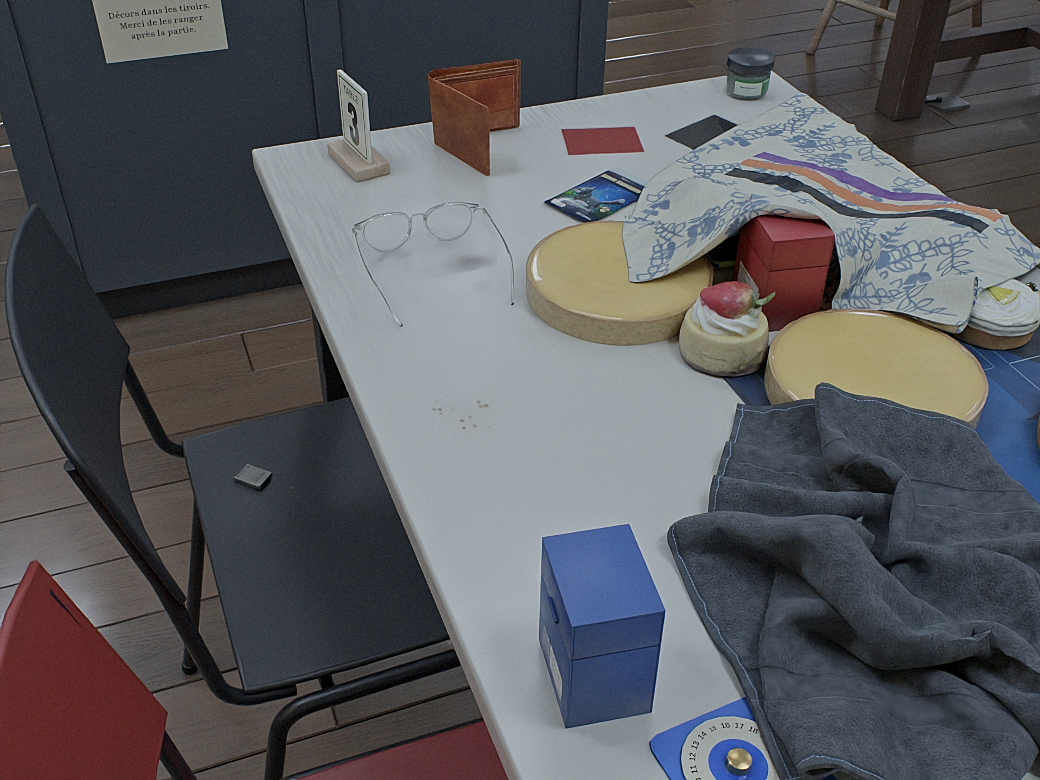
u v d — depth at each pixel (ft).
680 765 2.322
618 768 2.323
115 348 4.052
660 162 4.371
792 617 2.479
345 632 3.781
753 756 2.332
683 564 2.732
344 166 4.274
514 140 4.506
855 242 3.503
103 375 3.865
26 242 3.567
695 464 3.037
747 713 2.421
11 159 9.470
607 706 2.377
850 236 3.497
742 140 4.492
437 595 2.713
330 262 3.800
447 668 3.761
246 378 7.230
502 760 2.406
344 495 4.321
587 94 7.819
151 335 7.580
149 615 5.731
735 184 4.184
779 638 2.470
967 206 3.879
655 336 3.448
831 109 10.359
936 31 9.728
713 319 3.273
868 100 10.506
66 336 3.635
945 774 2.264
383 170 4.254
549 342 3.459
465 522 2.862
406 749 3.428
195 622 5.245
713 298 3.306
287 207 4.080
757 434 3.111
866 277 3.631
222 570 3.979
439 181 4.241
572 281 3.558
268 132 7.193
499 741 2.394
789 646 2.487
